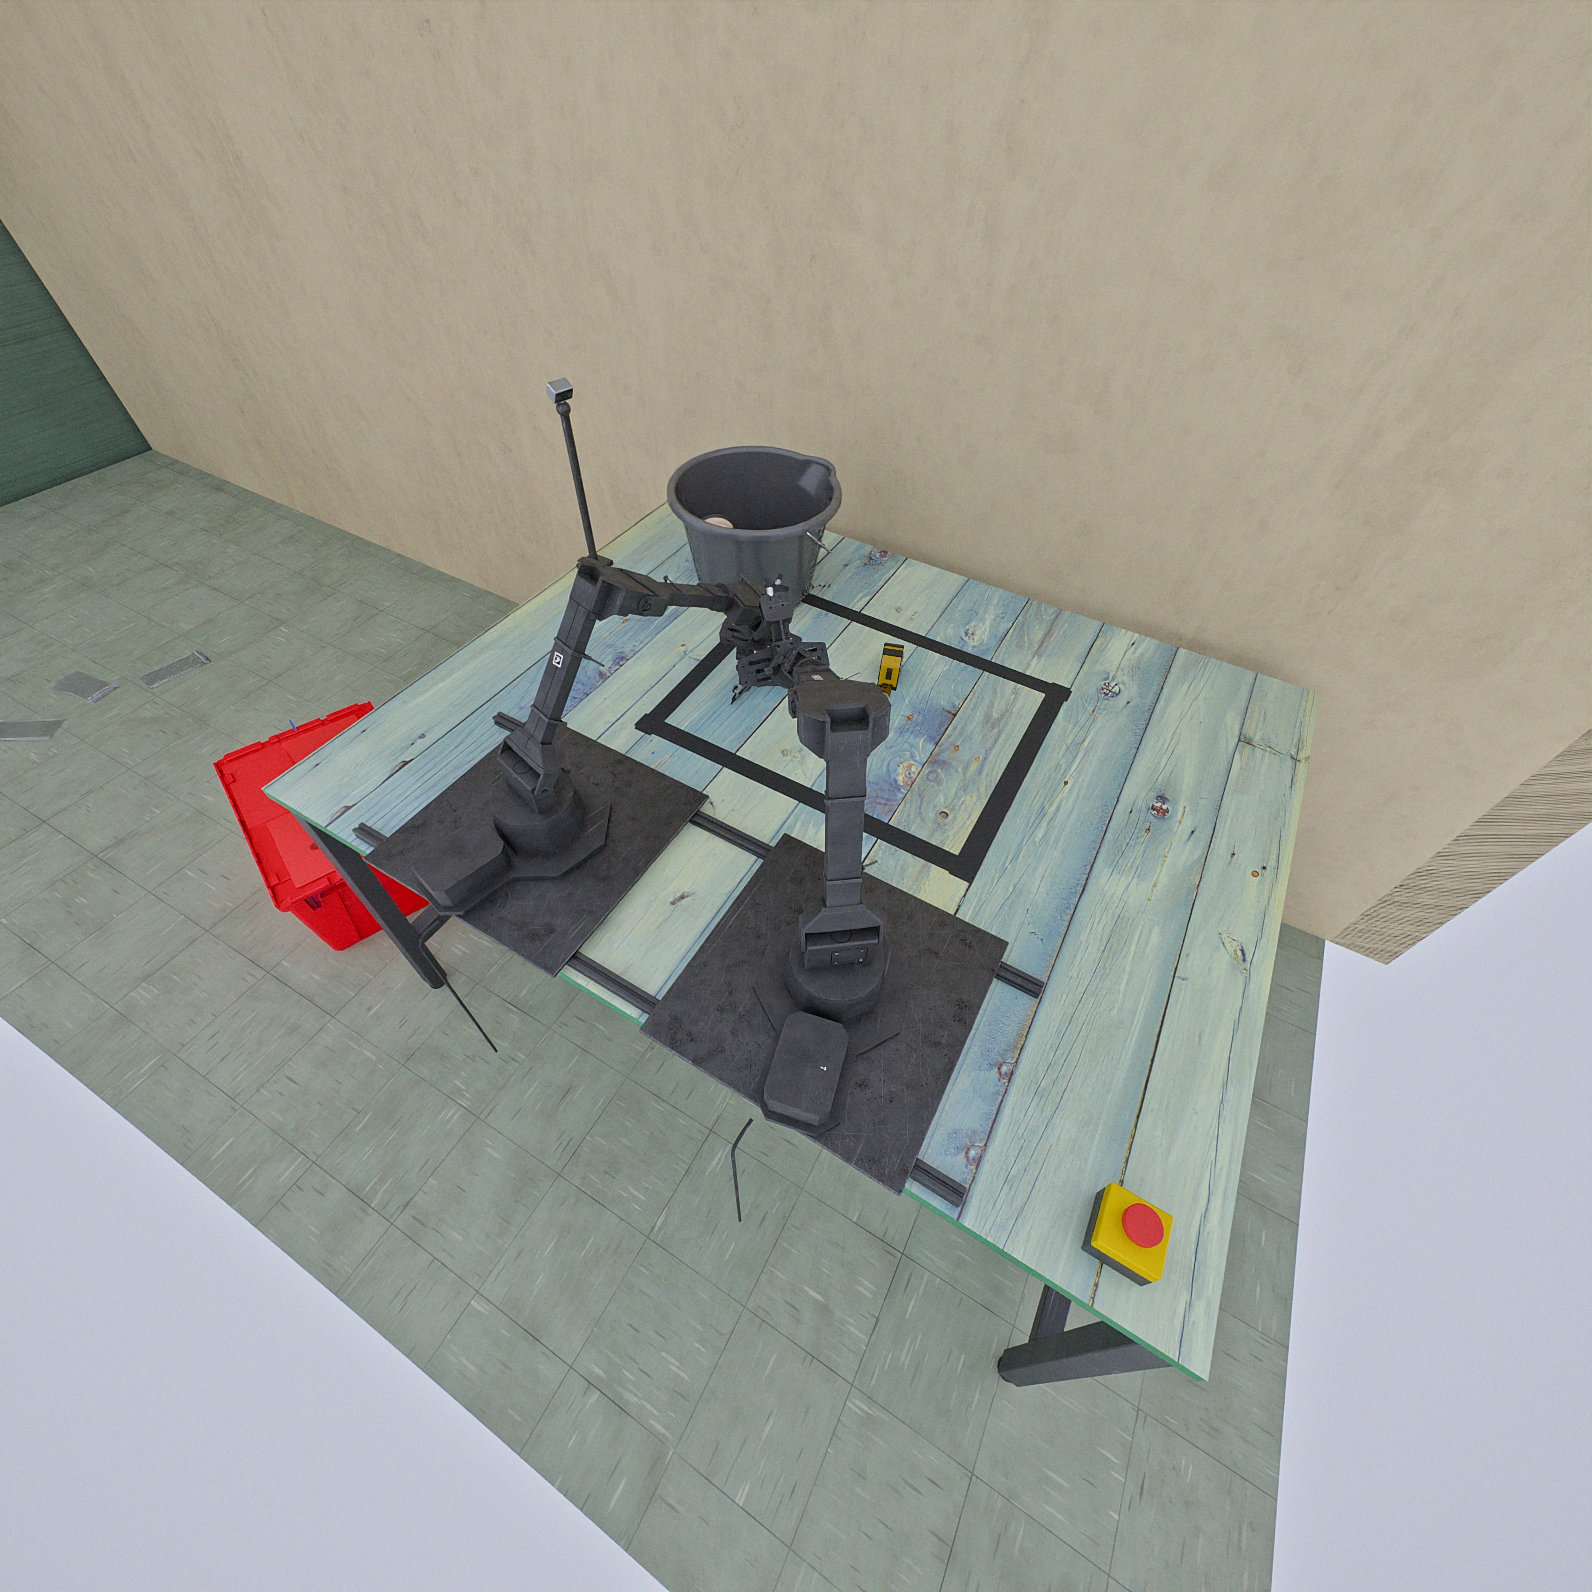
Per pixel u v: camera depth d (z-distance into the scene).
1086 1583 1.219
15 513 3.097
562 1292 1.438
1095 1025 1.028
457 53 1.585
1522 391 1.133
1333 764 1.651
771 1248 1.493
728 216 1.521
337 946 1.855
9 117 2.436
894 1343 1.402
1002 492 1.611
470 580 2.884
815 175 1.397
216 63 1.906
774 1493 1.271
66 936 1.893
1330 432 1.270
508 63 1.545
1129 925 1.132
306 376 2.552
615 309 1.788
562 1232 1.501
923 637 1.569
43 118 2.359
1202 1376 0.789
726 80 1.371
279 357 2.557
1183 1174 0.911
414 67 1.652
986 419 1.528
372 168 1.874
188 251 2.430
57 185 2.541
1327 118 1.051
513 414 2.184
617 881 1.126
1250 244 1.168
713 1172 1.577
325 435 2.725
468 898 1.090
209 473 3.359
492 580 2.809
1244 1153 1.635
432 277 2.002
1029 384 1.446
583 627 0.993
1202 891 1.176
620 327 1.814
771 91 1.347
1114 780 1.322
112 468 3.354
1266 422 1.304
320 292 2.252
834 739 0.761
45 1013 1.766
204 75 1.948
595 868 1.140
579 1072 1.703
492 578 2.800
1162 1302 0.828
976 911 1.140
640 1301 1.432
